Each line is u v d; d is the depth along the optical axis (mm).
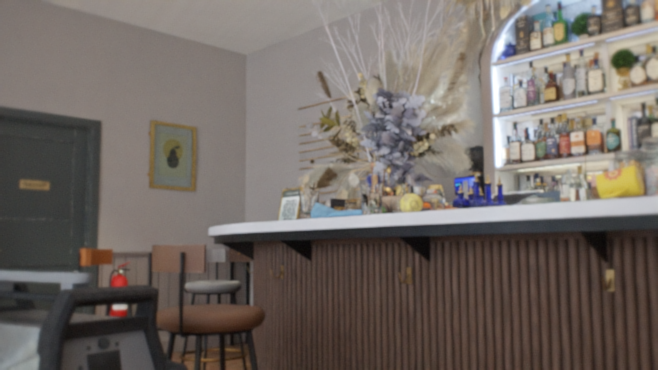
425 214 1908
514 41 4425
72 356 1323
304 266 2650
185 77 6302
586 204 1553
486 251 2026
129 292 1398
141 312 1485
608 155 3693
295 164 6168
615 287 1727
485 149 4293
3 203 5073
